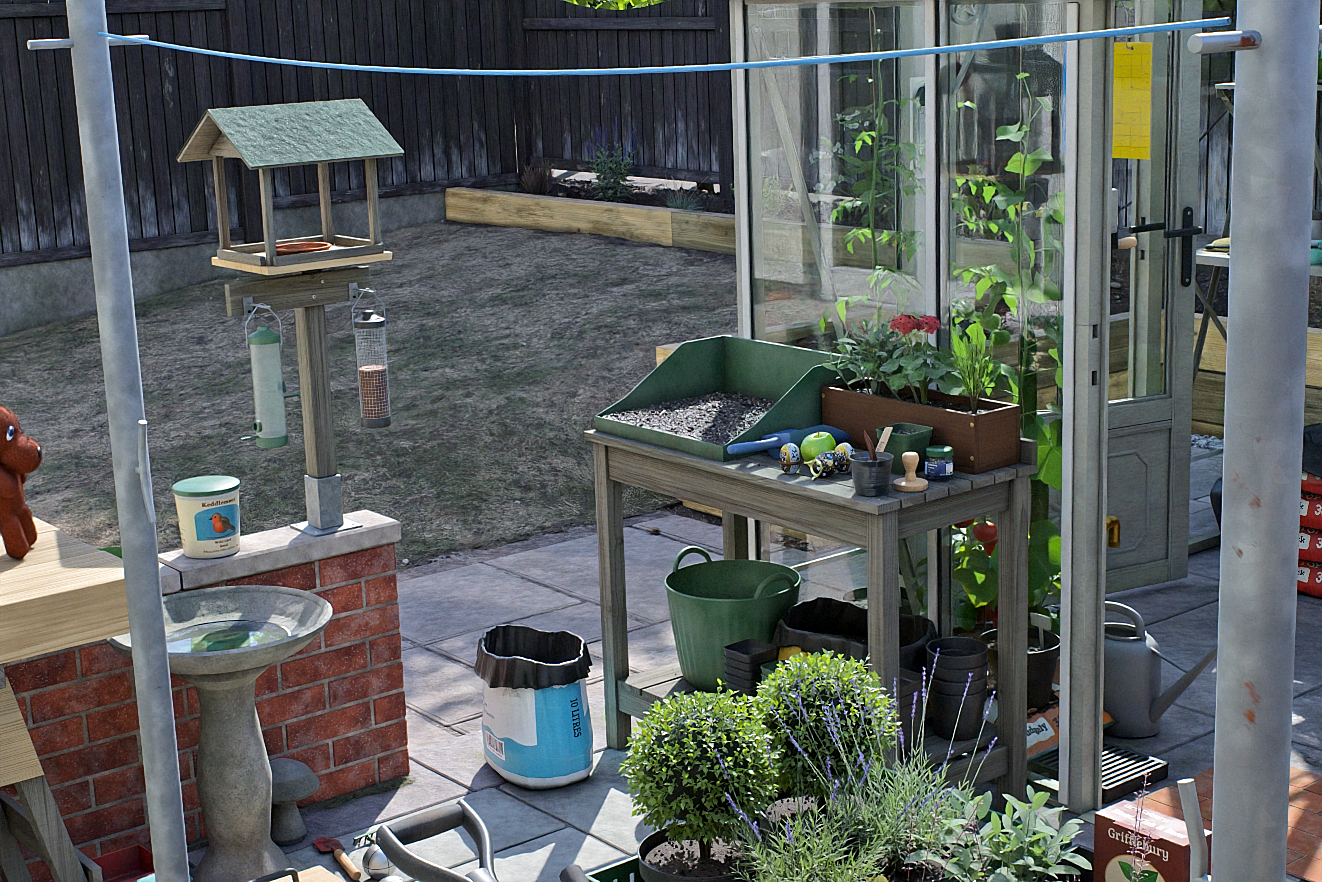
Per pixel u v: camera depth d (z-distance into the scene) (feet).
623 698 15.430
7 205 34.223
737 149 15.737
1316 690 16.318
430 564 22.061
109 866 13.003
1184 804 3.829
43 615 10.912
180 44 35.726
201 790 12.889
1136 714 15.372
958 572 15.474
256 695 14.264
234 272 37.073
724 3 34.836
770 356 15.347
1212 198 27.741
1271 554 3.543
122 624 11.216
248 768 12.841
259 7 36.564
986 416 13.309
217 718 12.766
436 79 39.160
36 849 12.301
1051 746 14.997
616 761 15.361
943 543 14.778
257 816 12.947
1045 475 14.625
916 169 16.774
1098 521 13.632
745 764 9.033
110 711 13.567
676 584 15.470
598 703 16.613
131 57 35.193
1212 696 16.279
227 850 12.949
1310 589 18.714
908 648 14.060
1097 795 14.069
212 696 12.720
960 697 13.804
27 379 31.303
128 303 7.477
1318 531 18.649
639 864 9.253
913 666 14.069
